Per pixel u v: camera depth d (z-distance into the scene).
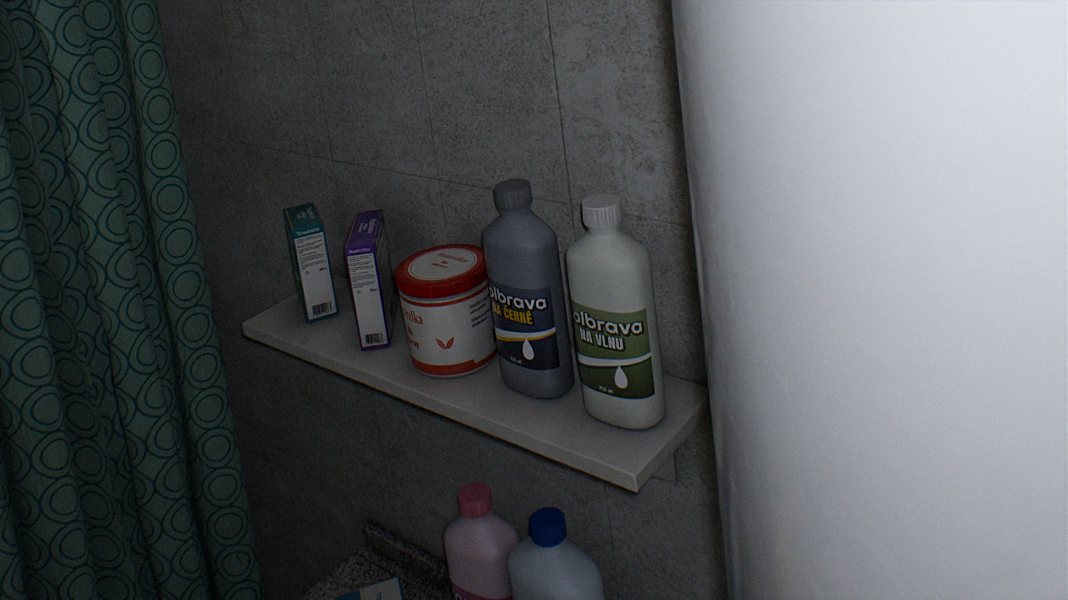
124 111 1.244
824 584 0.389
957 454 0.324
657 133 0.938
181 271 1.252
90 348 1.232
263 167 1.387
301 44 1.267
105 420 1.248
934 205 0.311
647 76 0.931
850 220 0.339
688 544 1.027
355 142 1.240
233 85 1.391
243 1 1.330
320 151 1.292
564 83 0.999
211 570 1.335
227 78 1.397
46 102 1.175
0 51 1.112
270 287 1.446
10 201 1.084
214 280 1.549
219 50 1.395
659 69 0.921
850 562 0.373
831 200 0.345
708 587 1.022
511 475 1.187
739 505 0.457
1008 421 0.309
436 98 1.126
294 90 1.299
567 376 0.975
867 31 0.318
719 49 0.393
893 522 0.350
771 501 0.417
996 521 0.319
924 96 0.306
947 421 0.324
